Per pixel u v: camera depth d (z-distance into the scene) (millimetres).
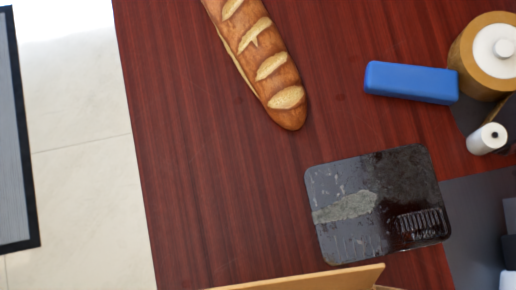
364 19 727
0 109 1625
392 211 660
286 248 660
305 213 669
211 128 697
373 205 663
